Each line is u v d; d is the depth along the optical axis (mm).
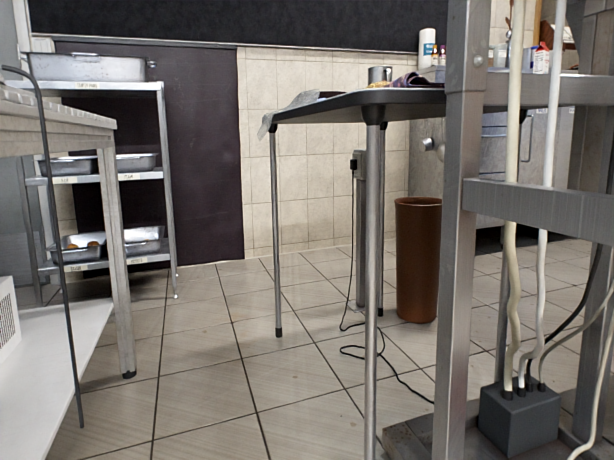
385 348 1444
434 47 2537
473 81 550
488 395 833
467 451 814
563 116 2593
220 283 2147
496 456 800
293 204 2616
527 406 791
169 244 1906
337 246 2772
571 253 2480
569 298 1824
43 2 1967
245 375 1307
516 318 680
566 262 2315
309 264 2414
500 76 577
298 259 2518
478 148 574
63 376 860
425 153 2660
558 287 1954
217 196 2428
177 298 1954
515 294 630
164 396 1209
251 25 2328
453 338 614
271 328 1620
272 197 1450
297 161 2580
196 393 1219
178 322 1697
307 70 2509
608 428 844
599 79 647
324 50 2527
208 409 1146
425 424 855
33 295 2048
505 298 1009
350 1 2514
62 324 1107
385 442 839
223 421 1098
